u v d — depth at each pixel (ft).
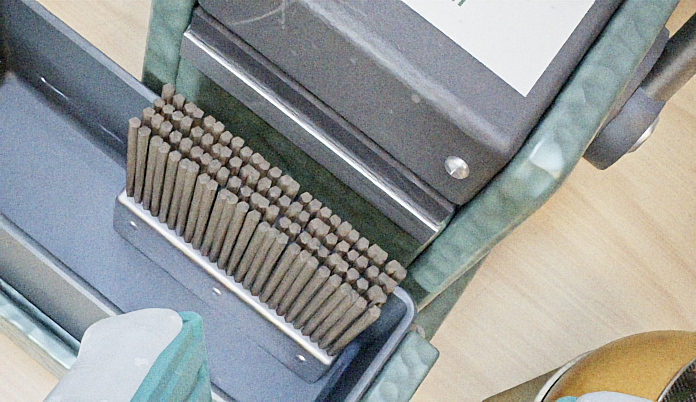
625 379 0.710
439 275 0.737
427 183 0.660
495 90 0.587
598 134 0.796
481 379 1.003
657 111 0.821
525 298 1.057
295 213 0.668
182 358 0.306
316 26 0.589
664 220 1.162
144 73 0.779
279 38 0.623
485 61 0.592
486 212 0.632
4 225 0.674
